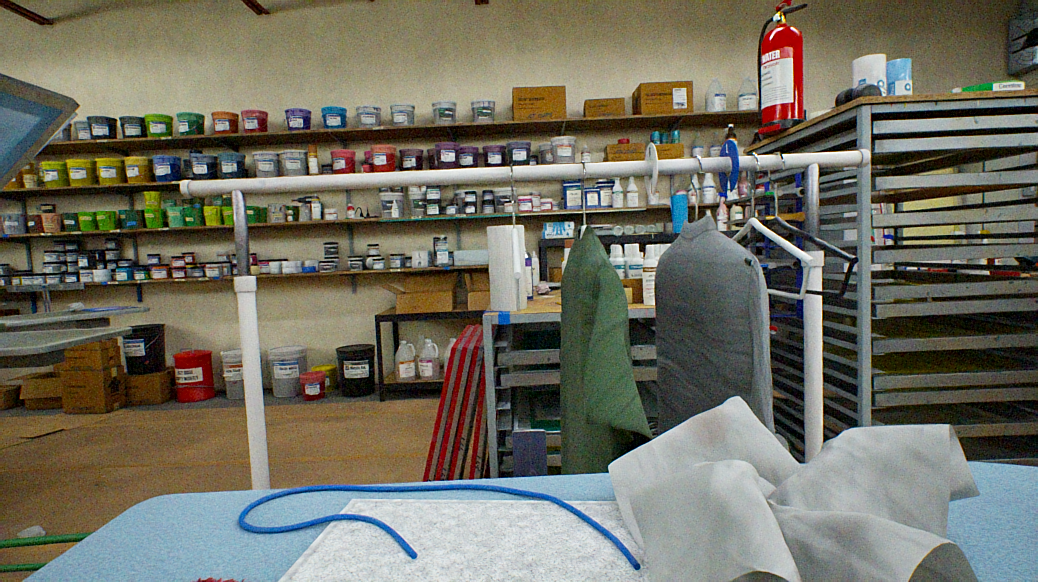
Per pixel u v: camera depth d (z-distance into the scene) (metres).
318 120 4.630
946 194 2.095
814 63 4.582
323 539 0.430
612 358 0.668
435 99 4.615
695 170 0.928
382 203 4.387
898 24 4.558
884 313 1.691
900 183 1.660
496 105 4.616
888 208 4.304
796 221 1.977
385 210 4.379
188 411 4.151
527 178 0.930
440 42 4.583
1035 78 4.435
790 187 2.136
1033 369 1.709
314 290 4.728
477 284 4.449
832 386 1.904
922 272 2.234
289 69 4.603
